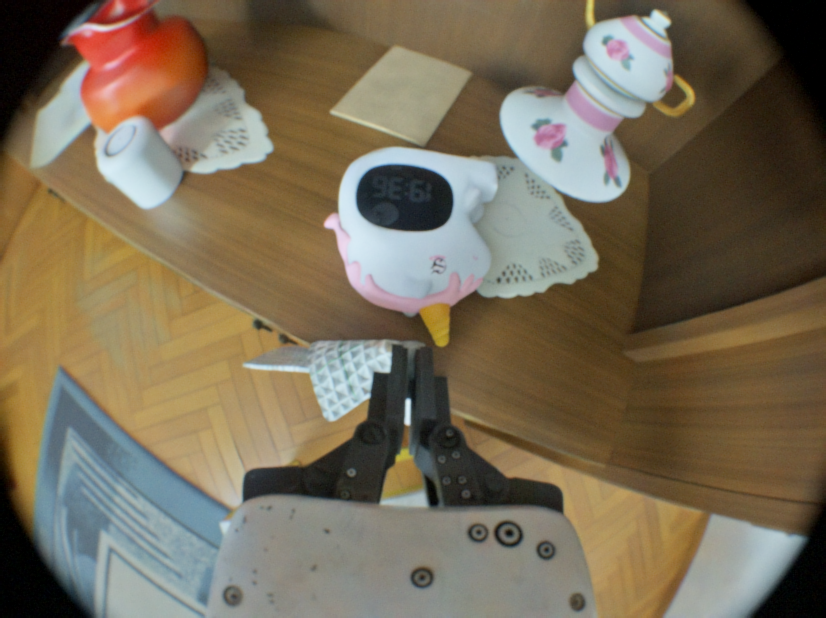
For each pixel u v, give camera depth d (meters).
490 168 0.250
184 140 0.306
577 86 0.155
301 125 0.330
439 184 0.240
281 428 0.829
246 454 0.795
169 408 0.783
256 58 0.352
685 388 0.234
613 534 0.868
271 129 0.324
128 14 0.169
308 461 0.818
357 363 0.167
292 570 0.055
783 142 0.141
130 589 0.567
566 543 0.067
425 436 0.109
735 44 0.152
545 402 0.295
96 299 0.804
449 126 0.355
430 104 0.355
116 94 0.191
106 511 0.637
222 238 0.288
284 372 0.865
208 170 0.301
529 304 0.315
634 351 0.298
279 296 0.284
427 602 0.052
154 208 0.284
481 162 0.250
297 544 0.061
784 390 0.127
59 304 0.765
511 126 0.190
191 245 0.282
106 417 0.722
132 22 0.151
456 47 0.353
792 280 0.131
